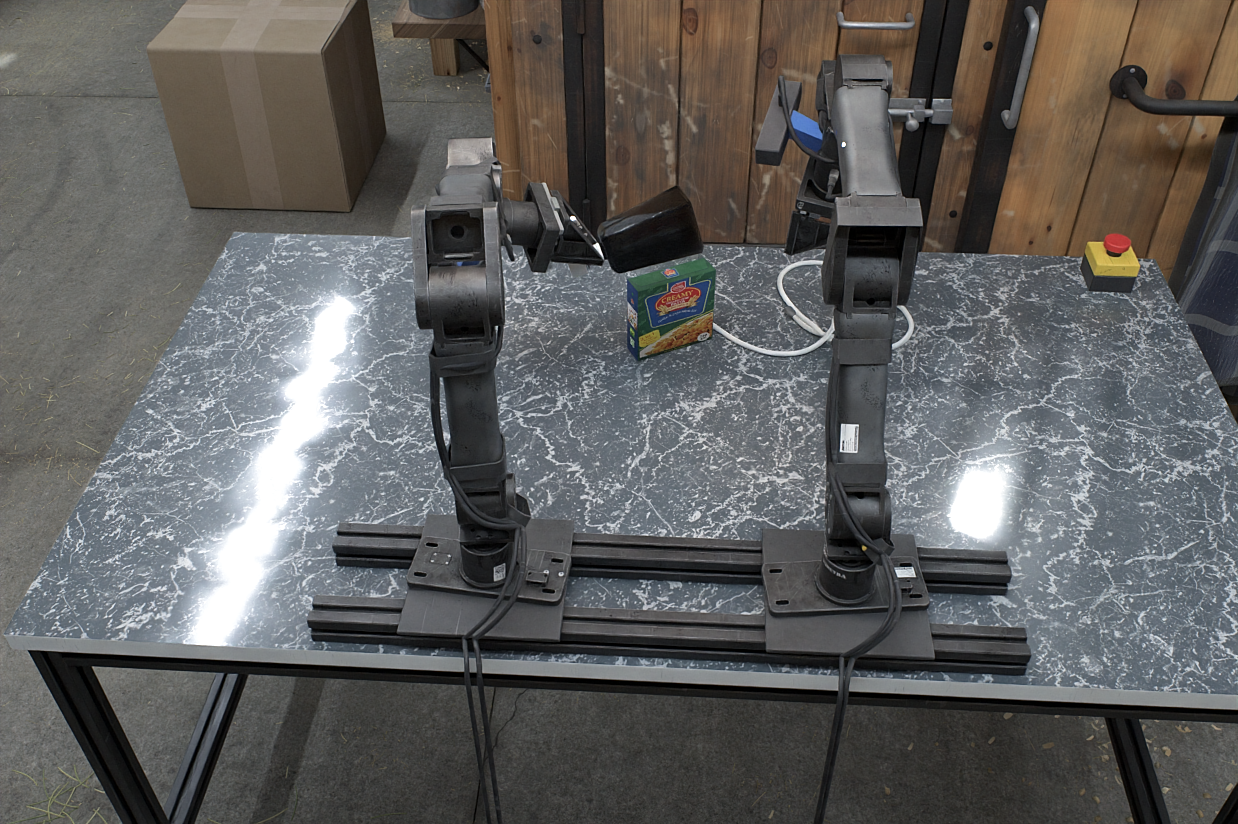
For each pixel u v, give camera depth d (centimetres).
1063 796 208.9
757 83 206.8
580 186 221.3
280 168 349.4
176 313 320.5
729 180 219.3
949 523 152.6
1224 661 135.8
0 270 337.0
